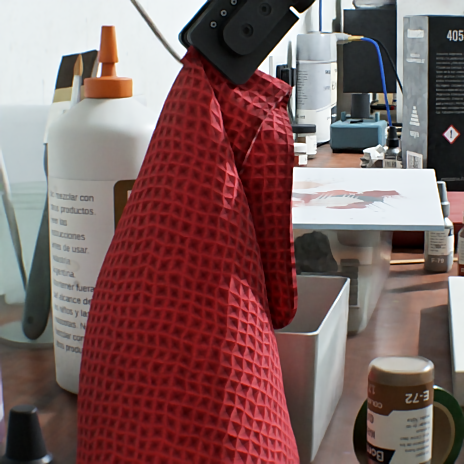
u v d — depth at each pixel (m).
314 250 0.888
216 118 0.463
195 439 0.428
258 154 0.472
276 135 0.476
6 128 0.881
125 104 0.616
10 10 0.881
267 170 0.470
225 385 0.437
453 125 1.429
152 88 1.278
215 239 0.450
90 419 0.447
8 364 0.678
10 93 0.887
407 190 0.834
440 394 0.485
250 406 0.441
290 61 2.170
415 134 1.463
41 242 0.736
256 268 0.462
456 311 0.735
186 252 0.448
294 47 2.212
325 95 2.135
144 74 1.246
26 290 0.729
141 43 1.232
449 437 0.492
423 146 1.438
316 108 2.129
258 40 0.468
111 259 0.467
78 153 0.599
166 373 0.436
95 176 0.599
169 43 1.322
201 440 0.429
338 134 1.948
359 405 0.610
